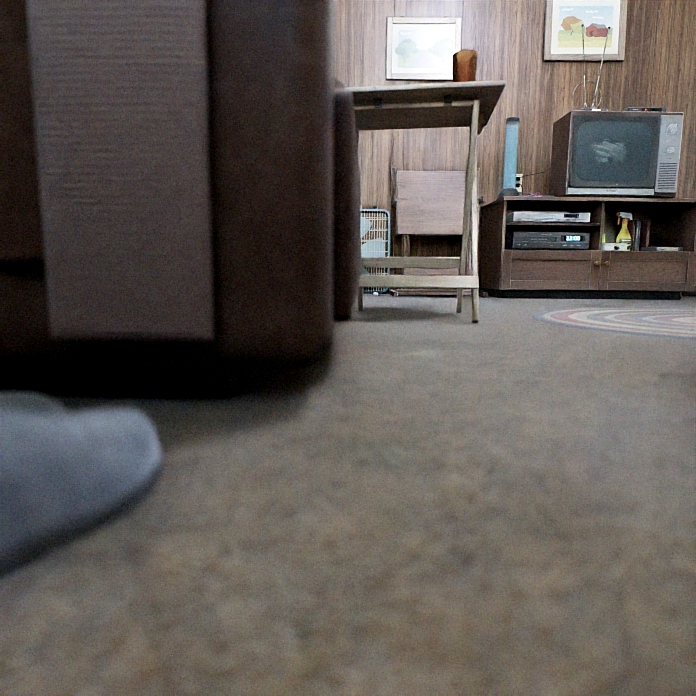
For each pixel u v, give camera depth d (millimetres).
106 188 447
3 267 489
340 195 637
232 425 481
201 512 308
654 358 867
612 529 289
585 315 1660
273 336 495
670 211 2870
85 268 459
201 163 444
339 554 263
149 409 533
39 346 500
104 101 435
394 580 241
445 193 2939
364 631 207
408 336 1138
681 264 2672
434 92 1339
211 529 288
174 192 447
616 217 3062
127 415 353
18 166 451
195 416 509
